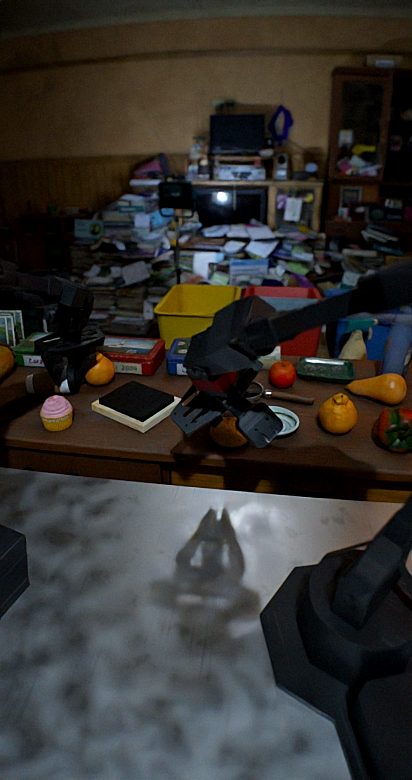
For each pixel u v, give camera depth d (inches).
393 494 29.57
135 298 138.21
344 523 24.46
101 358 37.51
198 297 73.88
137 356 39.50
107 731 14.57
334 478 29.72
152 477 31.09
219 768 13.37
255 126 154.43
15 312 45.00
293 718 14.99
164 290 140.31
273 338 15.44
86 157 177.58
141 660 17.31
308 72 152.72
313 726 14.66
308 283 129.34
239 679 16.53
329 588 17.10
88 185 182.92
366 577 14.06
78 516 25.17
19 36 160.27
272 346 17.09
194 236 160.02
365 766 12.80
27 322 71.32
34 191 187.38
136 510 25.65
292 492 28.99
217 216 165.91
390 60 138.66
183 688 16.21
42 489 27.30
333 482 29.75
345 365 41.03
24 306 68.17
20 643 17.80
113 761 13.54
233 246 150.97
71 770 13.11
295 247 150.91
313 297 69.27
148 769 13.32
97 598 20.13
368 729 12.89
